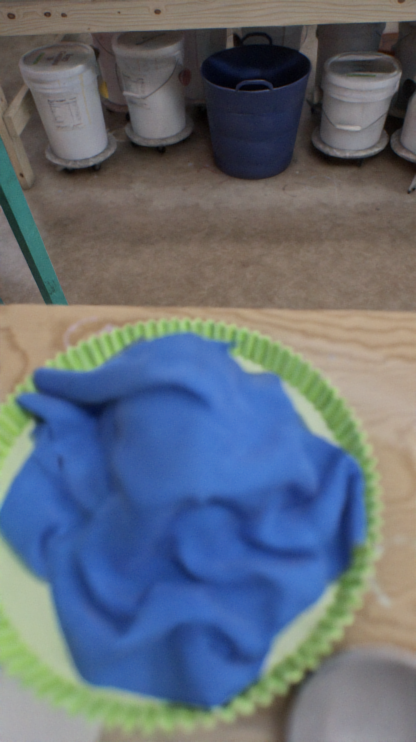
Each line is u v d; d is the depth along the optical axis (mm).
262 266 1819
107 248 1937
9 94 2861
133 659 271
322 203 2035
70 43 2049
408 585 293
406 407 368
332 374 391
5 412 361
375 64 1971
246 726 256
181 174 2232
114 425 329
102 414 346
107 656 253
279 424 309
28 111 2111
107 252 1922
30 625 289
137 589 289
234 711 260
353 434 332
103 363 403
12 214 936
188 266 1843
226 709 247
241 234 1942
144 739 255
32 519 314
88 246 1952
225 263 1841
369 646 275
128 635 251
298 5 1581
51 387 354
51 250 1950
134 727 259
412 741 239
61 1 1647
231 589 281
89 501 313
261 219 1993
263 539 289
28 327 442
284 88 1835
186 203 2092
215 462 262
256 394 329
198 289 1764
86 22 1670
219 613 260
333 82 1928
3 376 409
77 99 1990
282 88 1832
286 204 2045
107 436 340
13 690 272
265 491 270
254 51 2110
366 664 243
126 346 404
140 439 279
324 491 305
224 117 1964
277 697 263
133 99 2149
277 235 1925
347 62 1998
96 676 262
